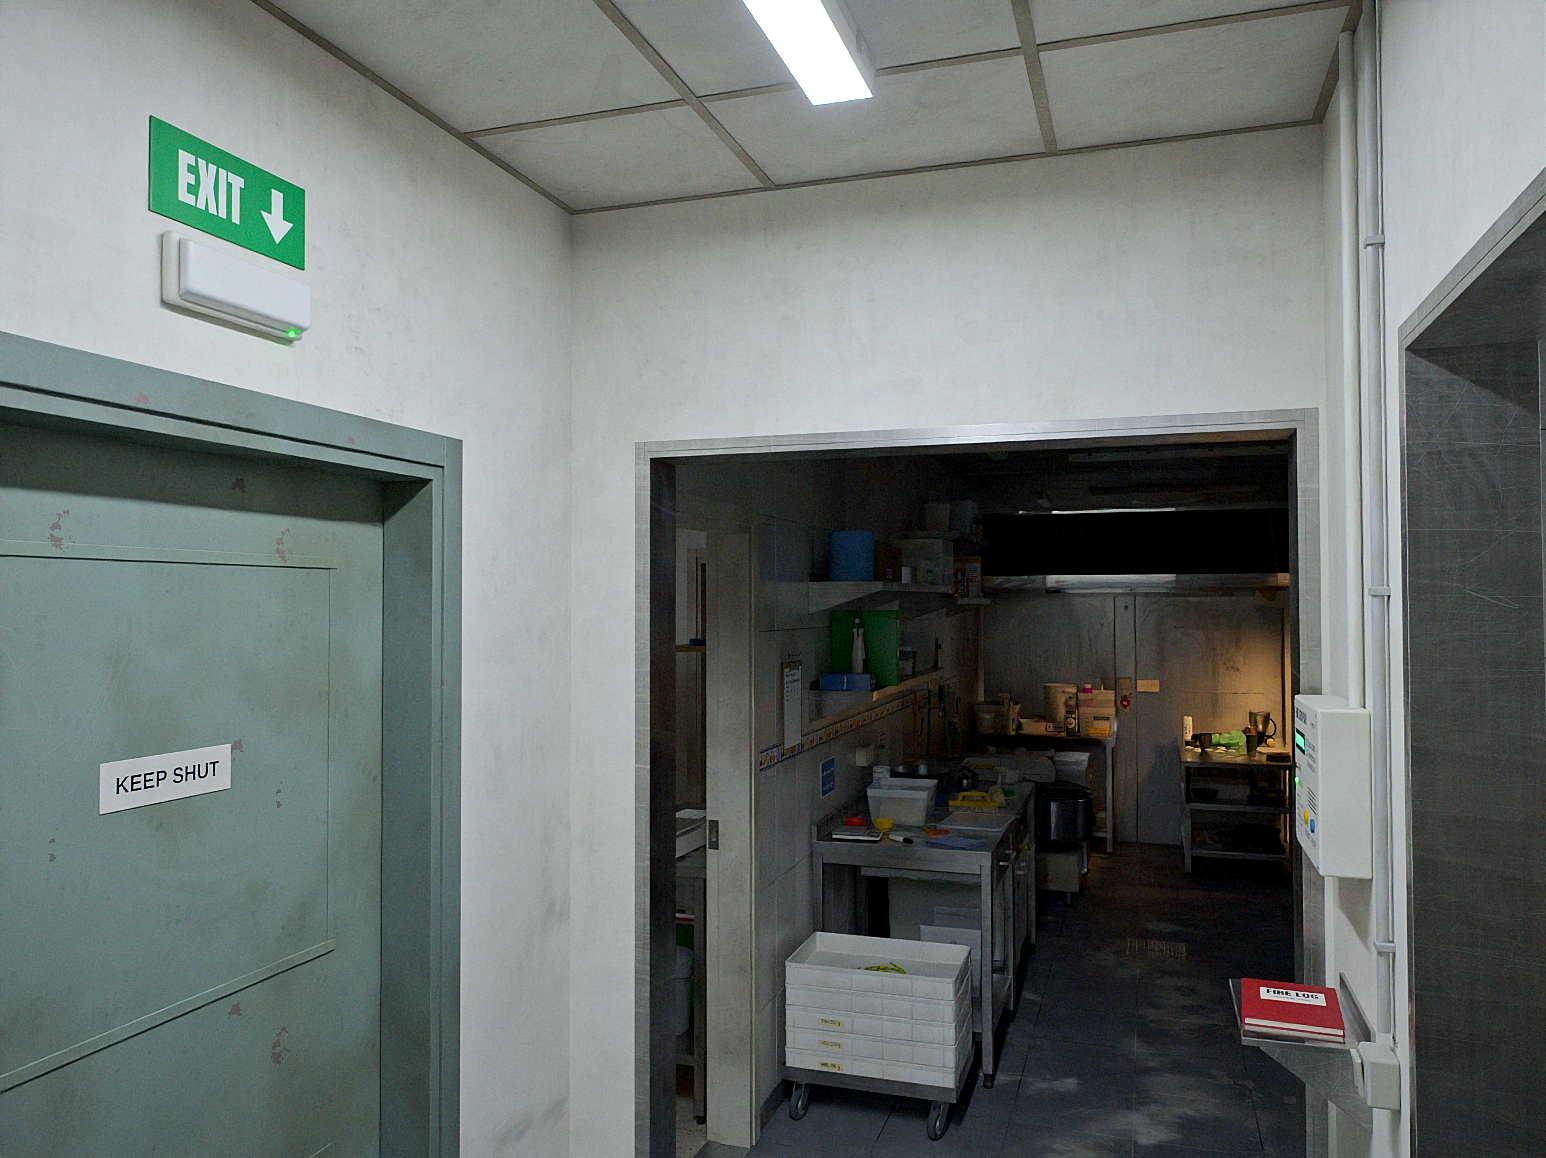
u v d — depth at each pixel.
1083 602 8.815
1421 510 1.498
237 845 1.837
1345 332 1.826
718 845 3.887
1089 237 2.320
